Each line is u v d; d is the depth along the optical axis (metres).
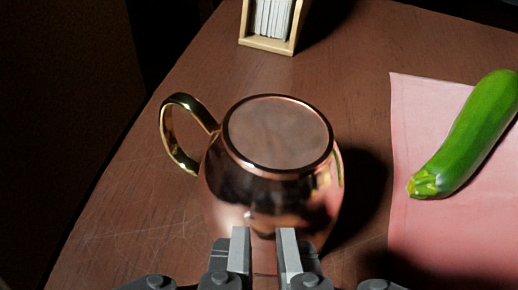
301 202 0.189
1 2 0.223
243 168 0.184
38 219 0.256
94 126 0.373
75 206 0.322
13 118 0.240
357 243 0.260
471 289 0.240
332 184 0.204
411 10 0.601
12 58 0.241
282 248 0.122
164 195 0.247
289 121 0.215
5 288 0.184
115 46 0.416
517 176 0.351
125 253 0.197
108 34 0.400
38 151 0.272
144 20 1.671
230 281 0.095
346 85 0.412
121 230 0.210
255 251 0.196
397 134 0.367
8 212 0.215
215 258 0.114
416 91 0.431
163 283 0.084
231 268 0.104
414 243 0.268
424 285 0.238
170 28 1.677
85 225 0.200
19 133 0.247
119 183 0.240
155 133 0.291
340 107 0.381
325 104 0.379
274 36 0.436
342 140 0.345
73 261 0.175
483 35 0.591
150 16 1.710
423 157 0.348
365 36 0.504
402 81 0.440
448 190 0.289
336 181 0.208
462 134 0.328
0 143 0.220
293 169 0.187
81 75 0.349
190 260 0.212
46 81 0.290
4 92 0.230
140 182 0.248
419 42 0.524
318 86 0.399
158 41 1.577
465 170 0.302
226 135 0.193
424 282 0.240
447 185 0.289
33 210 0.251
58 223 0.286
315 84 0.401
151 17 1.706
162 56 1.505
